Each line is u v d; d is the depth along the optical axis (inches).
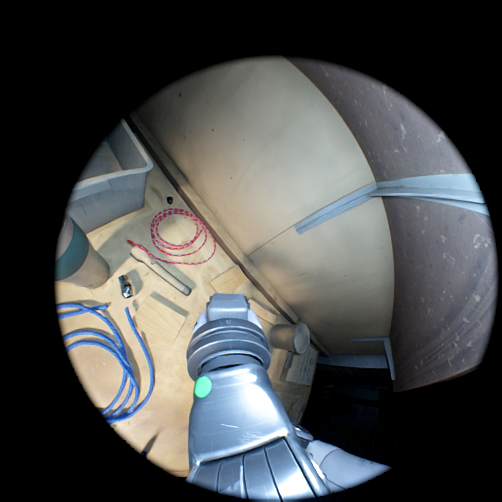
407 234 4.07
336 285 12.02
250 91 2.67
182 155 7.23
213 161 7.38
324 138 4.29
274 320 15.88
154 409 3.42
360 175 5.03
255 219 10.58
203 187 9.68
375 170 4.05
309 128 4.10
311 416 58.62
